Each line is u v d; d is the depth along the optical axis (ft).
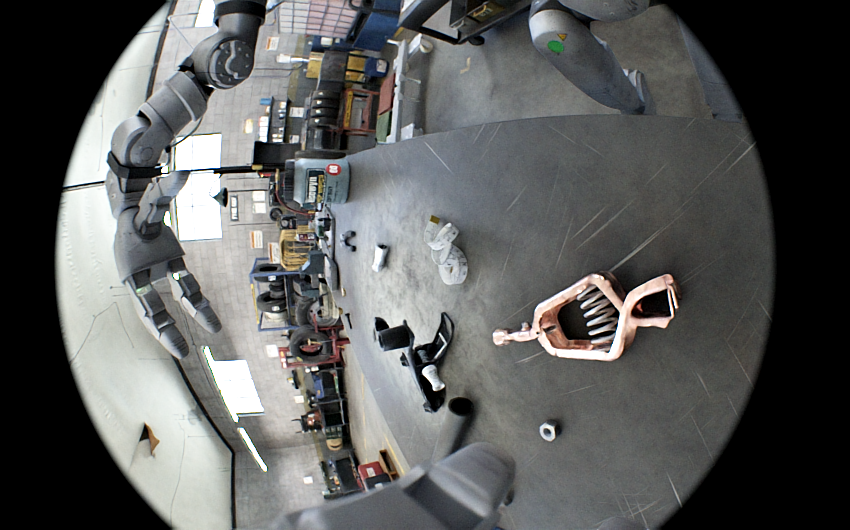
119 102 6.645
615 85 0.975
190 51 9.447
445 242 0.917
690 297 0.295
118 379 7.801
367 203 2.082
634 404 0.377
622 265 0.434
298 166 2.447
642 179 0.371
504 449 0.746
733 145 0.189
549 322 0.611
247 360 19.042
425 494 0.165
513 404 0.728
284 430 23.109
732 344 0.210
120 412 6.987
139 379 9.882
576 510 0.433
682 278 0.311
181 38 8.628
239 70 0.641
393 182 1.551
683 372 0.291
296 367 21.467
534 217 0.653
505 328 0.714
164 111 0.502
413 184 1.305
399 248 1.511
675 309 0.295
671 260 0.332
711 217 0.251
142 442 7.855
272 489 18.178
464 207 0.937
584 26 0.720
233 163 14.219
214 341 17.136
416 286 1.334
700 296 0.276
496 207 0.786
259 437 21.919
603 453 0.418
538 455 0.607
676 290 0.292
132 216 0.523
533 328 0.572
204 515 9.886
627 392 0.399
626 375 0.408
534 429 0.637
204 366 17.148
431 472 0.174
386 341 0.905
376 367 2.134
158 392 11.691
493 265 0.816
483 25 3.312
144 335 11.833
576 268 0.544
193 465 12.262
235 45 0.550
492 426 0.814
